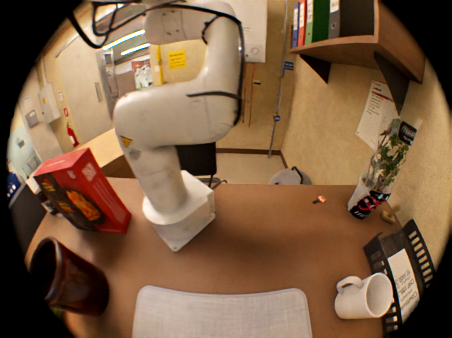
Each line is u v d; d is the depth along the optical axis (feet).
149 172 0.590
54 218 0.792
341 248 0.821
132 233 0.913
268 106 4.881
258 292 0.665
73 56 2.402
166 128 0.453
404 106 0.763
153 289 0.622
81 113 4.410
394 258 0.582
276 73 4.064
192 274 0.744
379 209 1.043
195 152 2.482
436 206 0.386
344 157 2.141
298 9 1.336
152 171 0.593
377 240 0.633
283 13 2.591
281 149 6.005
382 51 0.475
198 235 0.963
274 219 1.073
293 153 4.681
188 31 0.521
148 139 0.488
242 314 0.556
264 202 1.205
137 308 0.499
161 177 0.637
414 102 0.594
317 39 1.318
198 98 0.418
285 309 0.559
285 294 0.633
